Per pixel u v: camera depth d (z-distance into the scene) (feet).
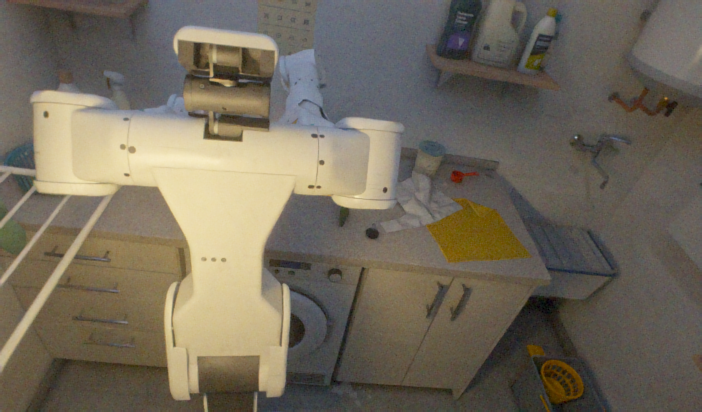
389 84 5.500
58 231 4.091
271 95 5.571
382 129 2.064
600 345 7.003
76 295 4.863
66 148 1.817
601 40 5.151
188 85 1.729
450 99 5.649
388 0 4.830
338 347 5.757
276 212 2.024
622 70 5.405
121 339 5.456
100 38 5.035
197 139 1.807
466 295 4.761
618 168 6.420
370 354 5.769
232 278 2.220
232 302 2.318
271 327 2.478
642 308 6.242
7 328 4.767
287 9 4.871
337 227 4.730
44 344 5.513
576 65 5.357
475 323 5.345
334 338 5.615
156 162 1.791
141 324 5.248
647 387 5.994
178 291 2.518
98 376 6.002
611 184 6.620
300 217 4.751
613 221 7.021
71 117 1.803
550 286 6.552
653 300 6.064
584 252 7.098
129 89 5.468
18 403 5.113
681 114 5.827
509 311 5.195
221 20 4.938
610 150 5.917
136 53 5.165
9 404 4.936
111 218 4.239
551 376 6.730
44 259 4.465
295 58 3.442
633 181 6.587
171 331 2.369
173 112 2.777
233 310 2.354
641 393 6.083
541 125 5.921
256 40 1.662
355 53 5.227
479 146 6.136
